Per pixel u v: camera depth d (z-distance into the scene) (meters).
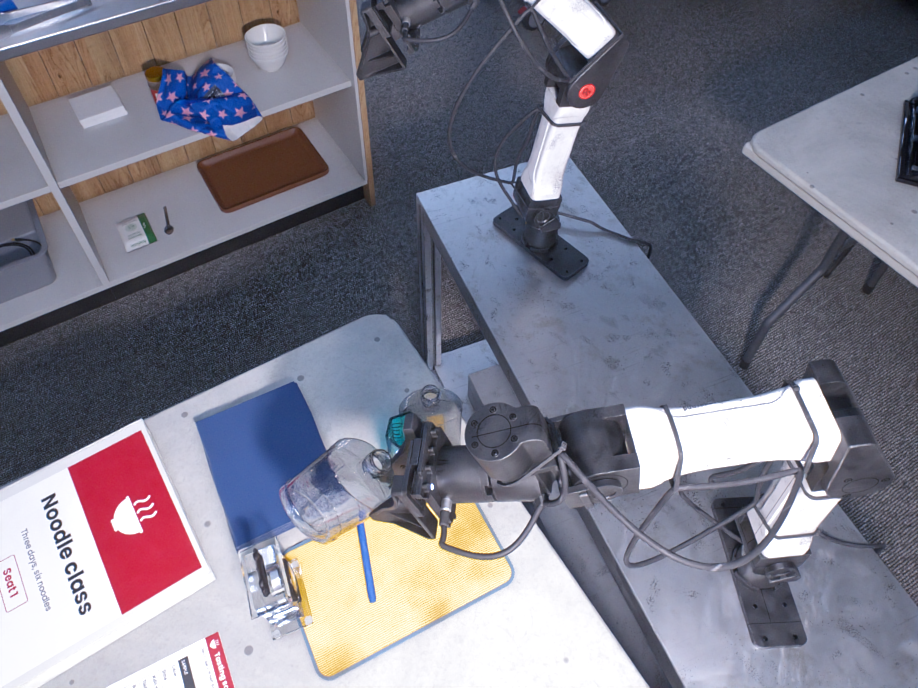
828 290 2.305
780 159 1.590
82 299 2.229
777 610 0.985
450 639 0.982
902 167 1.557
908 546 1.794
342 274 2.361
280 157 2.522
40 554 1.015
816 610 0.994
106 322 2.244
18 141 2.018
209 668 0.961
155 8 1.716
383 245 2.440
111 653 0.974
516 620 0.997
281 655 0.971
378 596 1.014
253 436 1.149
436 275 1.677
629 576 1.024
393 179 2.645
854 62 3.083
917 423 2.007
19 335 2.194
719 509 1.074
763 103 2.911
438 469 0.735
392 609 1.003
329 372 1.252
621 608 1.470
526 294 1.346
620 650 0.973
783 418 0.674
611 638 0.982
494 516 1.090
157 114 2.090
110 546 1.024
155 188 2.448
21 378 2.118
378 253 2.417
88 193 2.403
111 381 2.109
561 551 1.543
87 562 1.011
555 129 1.185
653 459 0.673
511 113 2.882
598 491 0.630
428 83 3.011
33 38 1.623
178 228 2.330
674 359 1.253
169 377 2.117
